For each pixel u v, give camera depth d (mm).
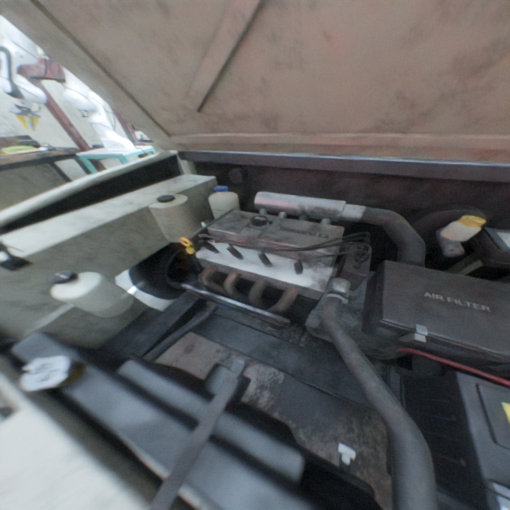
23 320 432
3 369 258
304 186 756
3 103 1327
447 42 266
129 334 640
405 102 361
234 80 402
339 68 332
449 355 360
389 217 582
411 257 538
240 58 355
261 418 326
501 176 477
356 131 457
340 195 729
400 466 197
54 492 163
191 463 171
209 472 193
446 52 277
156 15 317
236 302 436
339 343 334
